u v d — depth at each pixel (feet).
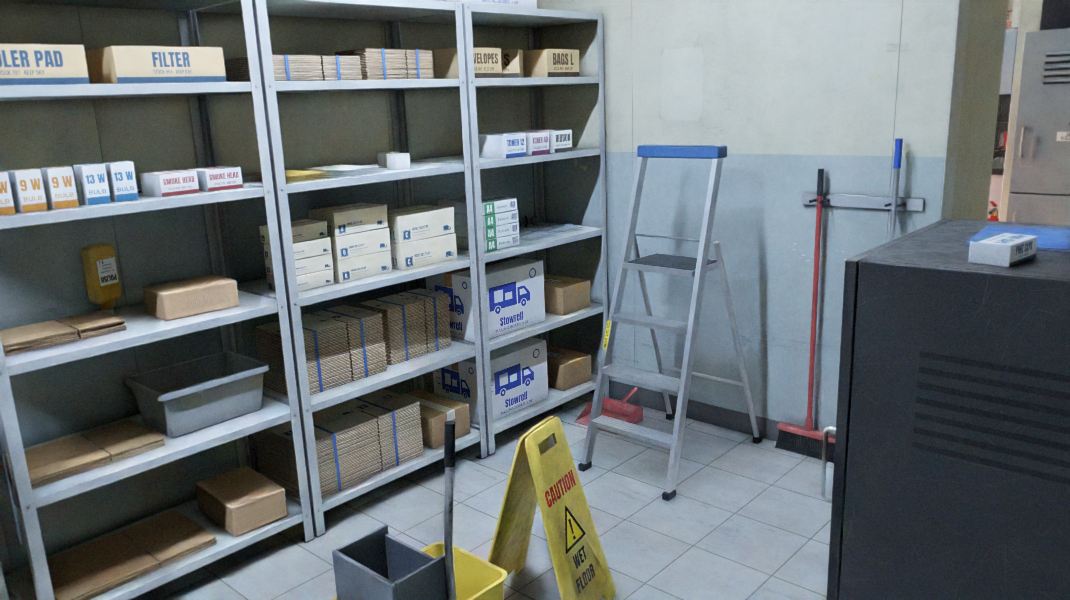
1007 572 4.882
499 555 8.466
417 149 12.344
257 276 10.682
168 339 9.925
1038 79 14.885
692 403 13.221
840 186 10.883
